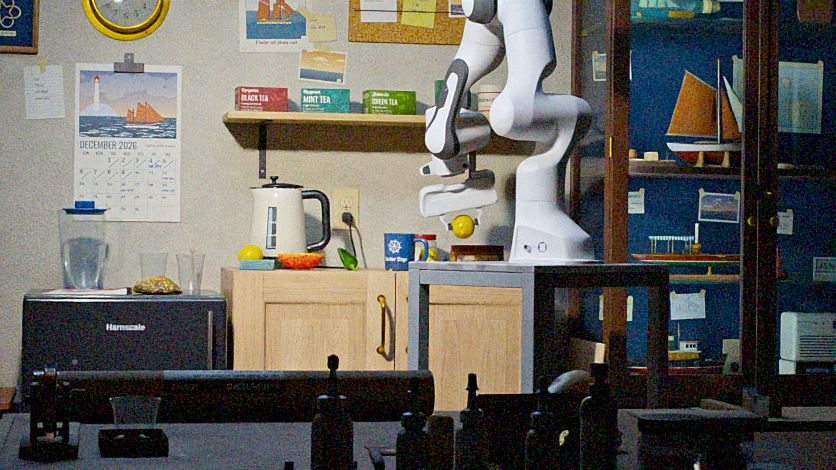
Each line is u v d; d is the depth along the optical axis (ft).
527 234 12.928
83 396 6.081
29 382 13.527
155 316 13.708
